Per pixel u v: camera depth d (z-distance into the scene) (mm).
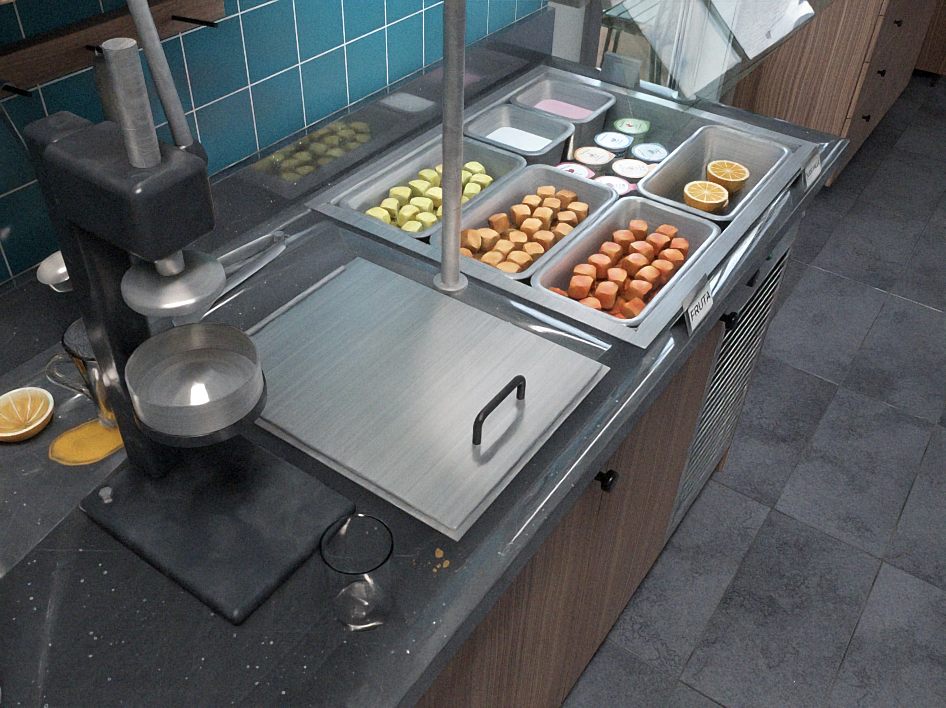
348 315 1123
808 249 2990
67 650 760
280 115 1277
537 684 1352
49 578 816
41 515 873
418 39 1480
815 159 1440
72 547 844
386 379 1030
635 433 1239
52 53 917
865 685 1748
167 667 751
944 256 2982
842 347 2582
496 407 999
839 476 2184
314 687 741
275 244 1226
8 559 831
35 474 914
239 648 767
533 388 1025
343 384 1022
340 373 1036
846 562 1981
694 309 1121
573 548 1200
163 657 758
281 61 1236
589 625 1517
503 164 1514
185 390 739
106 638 770
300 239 1274
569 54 1966
